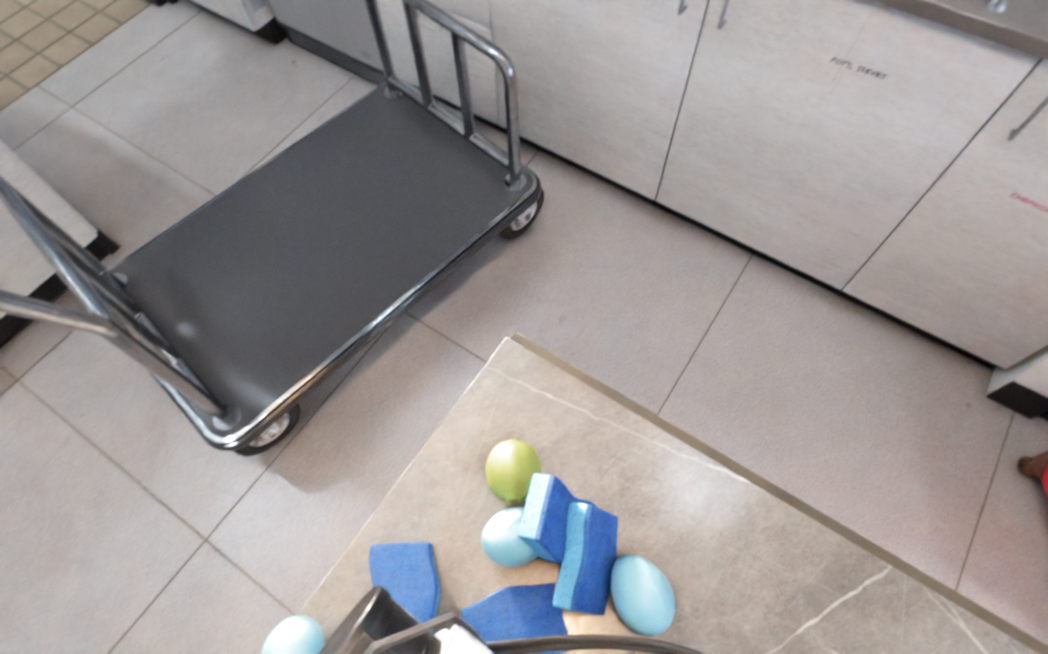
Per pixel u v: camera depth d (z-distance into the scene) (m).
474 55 1.851
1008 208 1.269
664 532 0.664
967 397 1.676
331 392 1.737
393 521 0.678
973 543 1.504
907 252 1.496
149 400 1.739
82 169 2.148
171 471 1.643
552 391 0.743
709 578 0.642
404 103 1.843
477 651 0.254
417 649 0.299
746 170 1.589
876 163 1.362
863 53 1.199
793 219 1.624
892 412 1.662
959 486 1.568
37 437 1.698
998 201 1.270
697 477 0.691
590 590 0.591
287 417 1.613
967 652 0.605
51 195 1.706
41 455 1.674
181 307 1.535
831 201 1.510
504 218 1.651
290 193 1.695
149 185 2.105
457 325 1.822
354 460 1.643
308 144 1.777
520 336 0.785
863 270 1.620
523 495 0.646
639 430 0.717
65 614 1.488
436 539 0.668
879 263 1.572
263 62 2.375
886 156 1.336
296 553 1.538
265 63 2.373
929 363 1.725
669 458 0.701
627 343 1.779
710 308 1.825
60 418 1.722
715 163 1.631
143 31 2.481
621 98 1.646
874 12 1.132
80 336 1.841
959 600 0.631
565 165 2.095
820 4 1.175
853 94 1.273
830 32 1.204
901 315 1.664
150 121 2.246
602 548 0.615
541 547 0.588
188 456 1.661
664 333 1.791
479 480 0.696
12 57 2.430
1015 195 1.240
